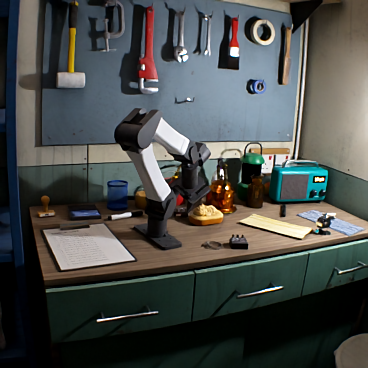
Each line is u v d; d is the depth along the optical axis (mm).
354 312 1587
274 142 1891
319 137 1815
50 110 1448
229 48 1611
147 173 1186
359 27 1504
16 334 1299
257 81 1704
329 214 1538
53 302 999
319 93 1787
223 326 1276
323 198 1762
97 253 1163
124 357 1160
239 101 1742
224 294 1208
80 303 1030
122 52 1492
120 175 1642
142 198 1564
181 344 1229
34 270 1523
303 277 1328
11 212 1064
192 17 1556
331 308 1508
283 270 1279
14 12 923
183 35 1564
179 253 1209
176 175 1639
